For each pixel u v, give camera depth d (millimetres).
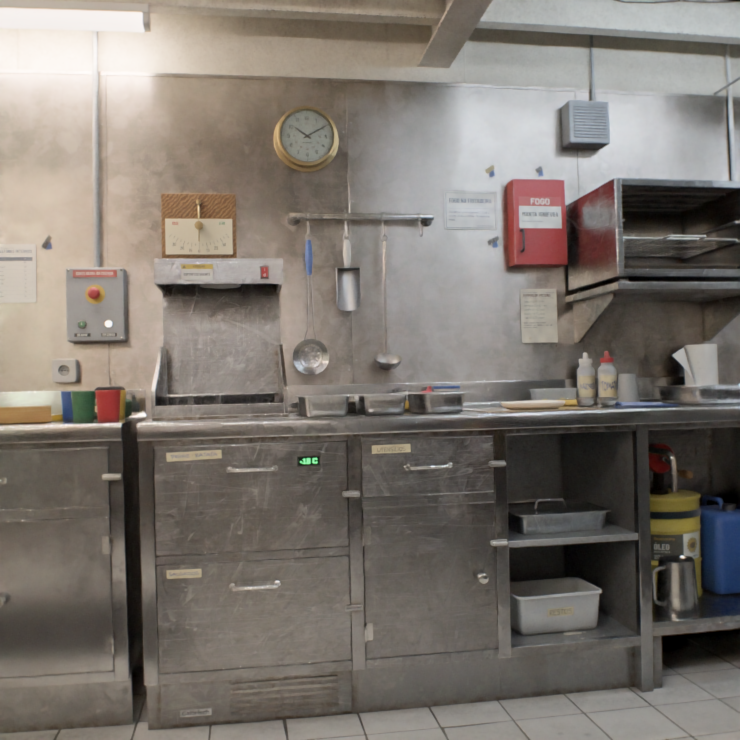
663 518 2796
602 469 2731
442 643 2374
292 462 2316
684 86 3221
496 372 3065
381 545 2352
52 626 2248
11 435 2219
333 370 2966
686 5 2989
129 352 2852
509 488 3047
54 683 2244
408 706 2404
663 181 2721
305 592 2313
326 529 2327
